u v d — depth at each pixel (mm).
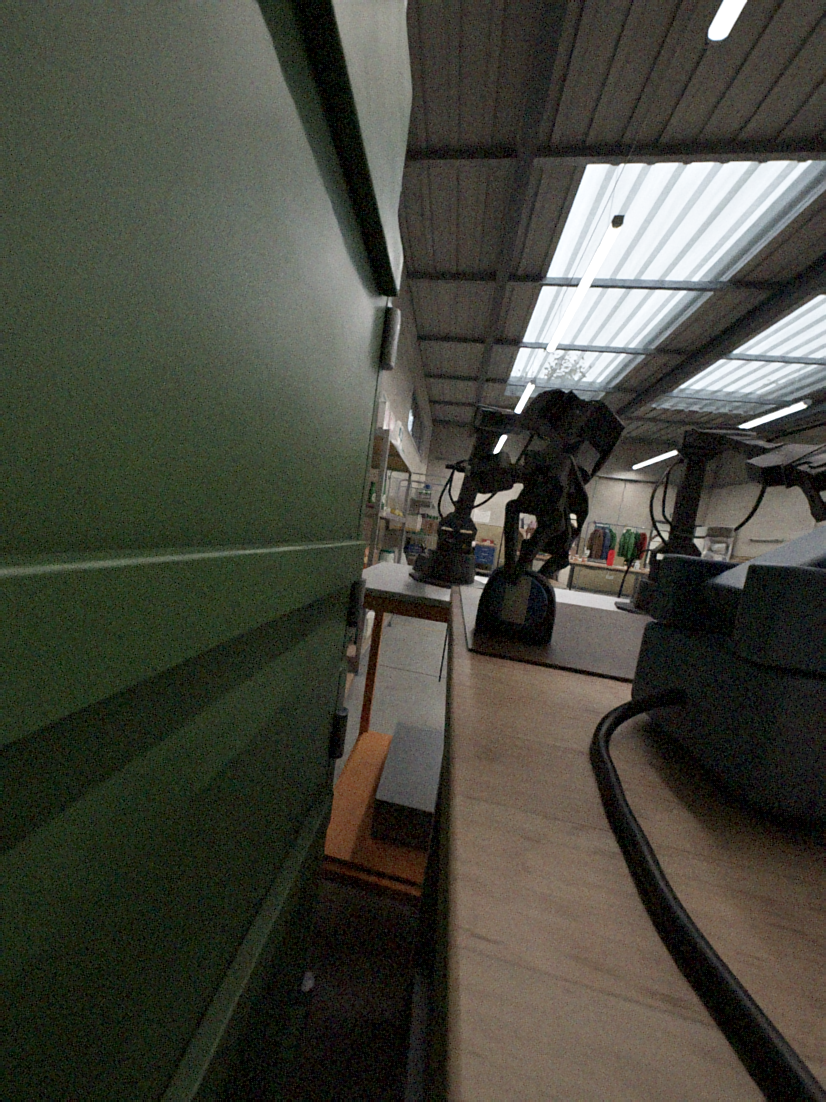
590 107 2090
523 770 128
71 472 101
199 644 141
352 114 210
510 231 2699
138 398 118
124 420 115
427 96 2147
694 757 140
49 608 85
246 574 167
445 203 2825
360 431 369
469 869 87
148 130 108
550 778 126
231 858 231
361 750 1022
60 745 110
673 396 5323
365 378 359
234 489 176
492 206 2795
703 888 91
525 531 4347
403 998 640
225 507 172
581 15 1738
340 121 215
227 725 202
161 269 120
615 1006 64
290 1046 418
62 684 91
